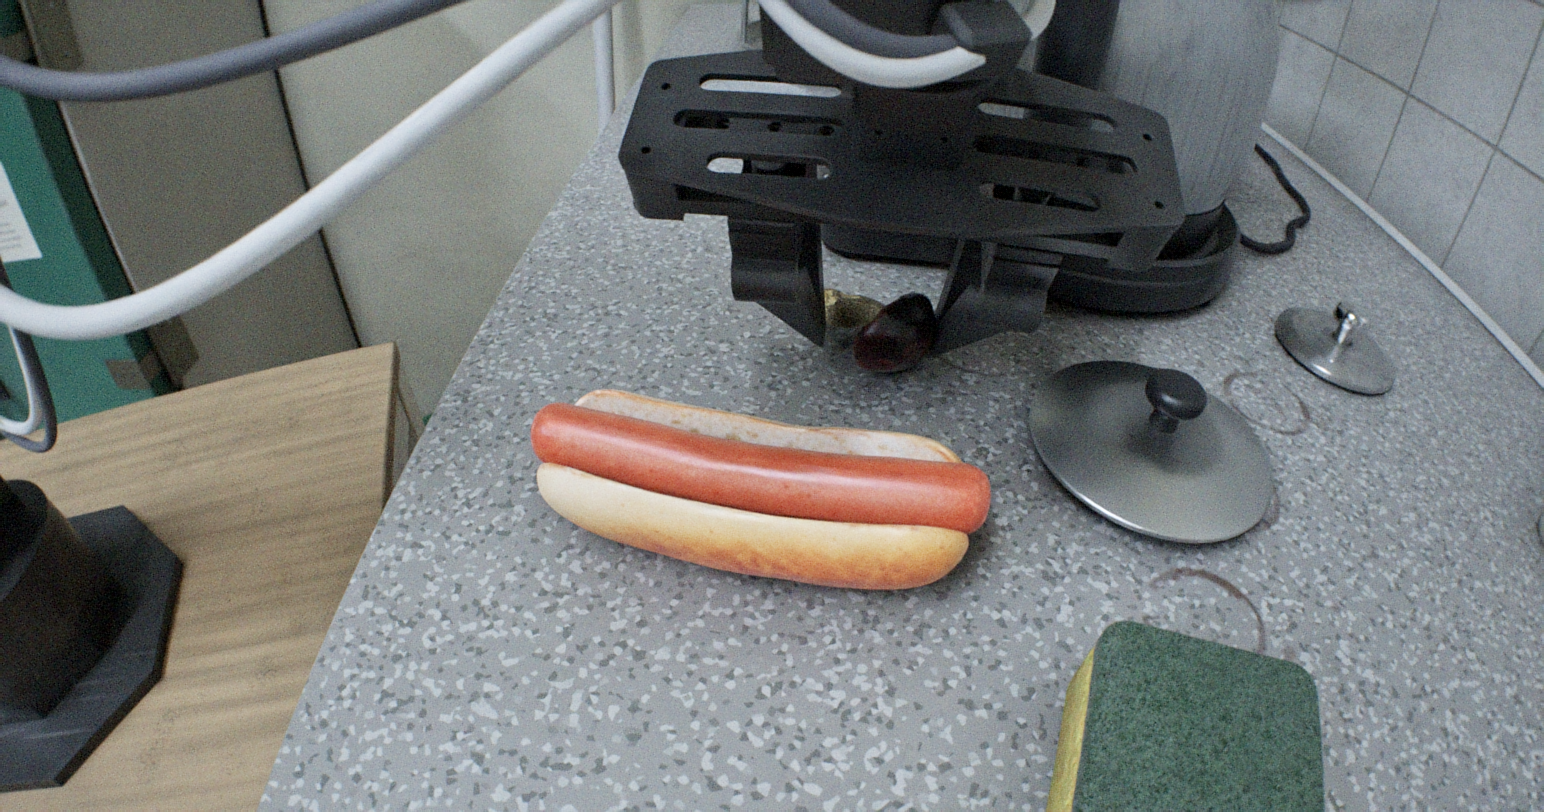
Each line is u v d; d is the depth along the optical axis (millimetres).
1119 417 247
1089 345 308
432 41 878
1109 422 245
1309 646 194
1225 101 261
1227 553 223
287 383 505
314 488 427
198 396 491
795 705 184
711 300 322
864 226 180
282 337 986
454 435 254
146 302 85
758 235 209
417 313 1183
